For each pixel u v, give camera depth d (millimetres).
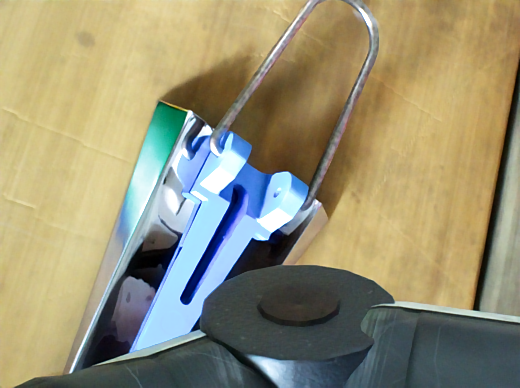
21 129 133
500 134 186
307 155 160
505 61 189
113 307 134
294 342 72
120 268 135
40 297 132
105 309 134
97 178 139
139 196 139
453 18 183
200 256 139
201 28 152
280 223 143
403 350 71
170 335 136
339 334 73
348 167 165
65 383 68
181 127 142
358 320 75
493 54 188
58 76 137
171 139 142
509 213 184
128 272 136
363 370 70
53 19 138
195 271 146
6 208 131
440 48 180
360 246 164
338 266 161
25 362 130
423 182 174
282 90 159
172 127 142
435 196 175
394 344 71
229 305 79
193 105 149
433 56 179
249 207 145
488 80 186
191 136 143
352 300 79
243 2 157
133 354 74
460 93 182
